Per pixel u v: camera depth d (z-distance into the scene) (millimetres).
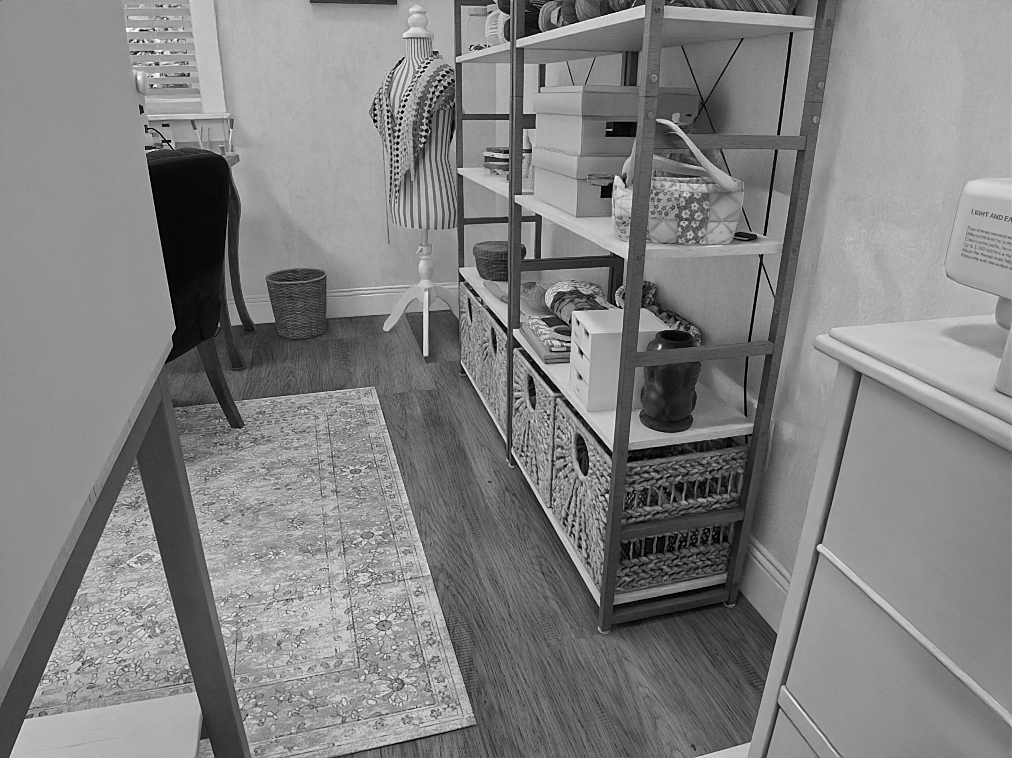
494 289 2011
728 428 1220
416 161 2525
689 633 1304
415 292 2836
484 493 1771
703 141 974
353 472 1852
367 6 2712
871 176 985
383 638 1282
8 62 341
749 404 1352
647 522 1245
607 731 1096
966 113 819
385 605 1367
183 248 1690
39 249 368
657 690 1175
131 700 1128
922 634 381
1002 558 327
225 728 869
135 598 1367
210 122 2710
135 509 1669
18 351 330
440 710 1129
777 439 1273
